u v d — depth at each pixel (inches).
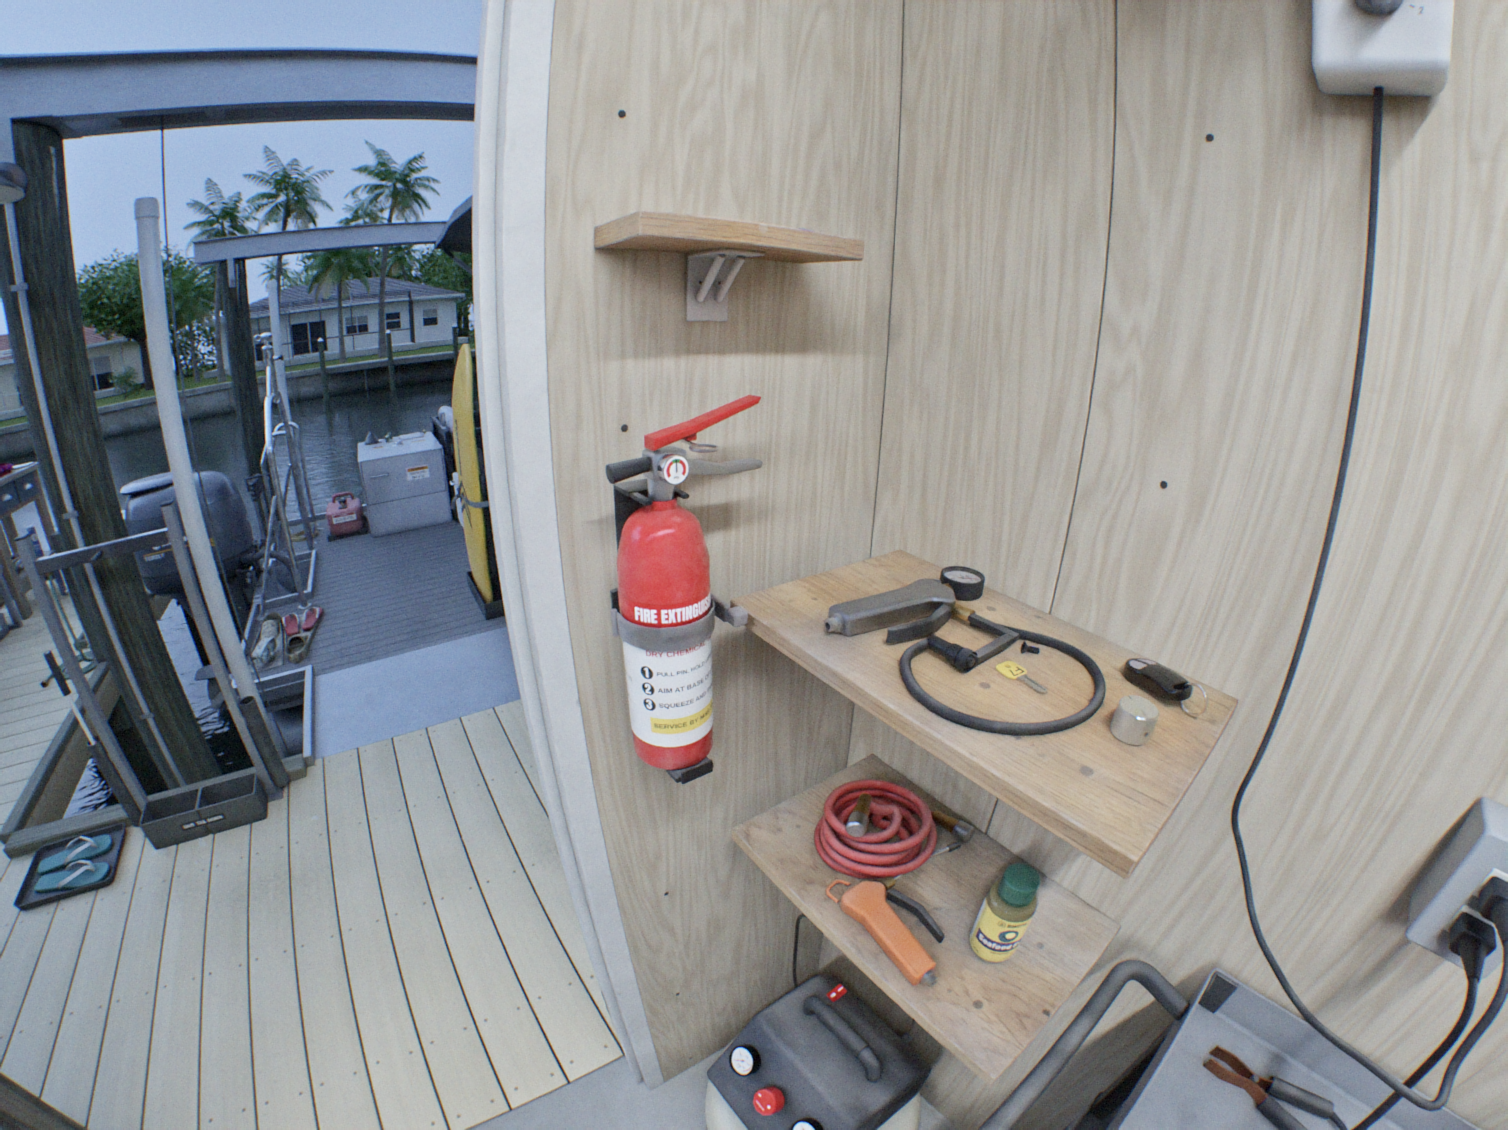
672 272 19.45
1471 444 10.19
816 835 27.35
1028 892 19.30
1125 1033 22.10
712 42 16.86
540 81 14.30
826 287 23.68
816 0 18.31
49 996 27.62
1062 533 21.98
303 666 86.69
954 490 25.79
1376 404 12.19
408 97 53.56
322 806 59.86
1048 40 16.60
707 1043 39.24
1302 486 14.52
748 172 19.71
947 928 22.70
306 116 49.55
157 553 88.13
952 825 27.58
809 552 28.07
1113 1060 22.72
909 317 25.52
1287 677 14.53
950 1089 34.01
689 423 19.50
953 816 29.05
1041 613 23.01
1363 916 13.54
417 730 76.14
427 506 151.52
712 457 23.08
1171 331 16.84
